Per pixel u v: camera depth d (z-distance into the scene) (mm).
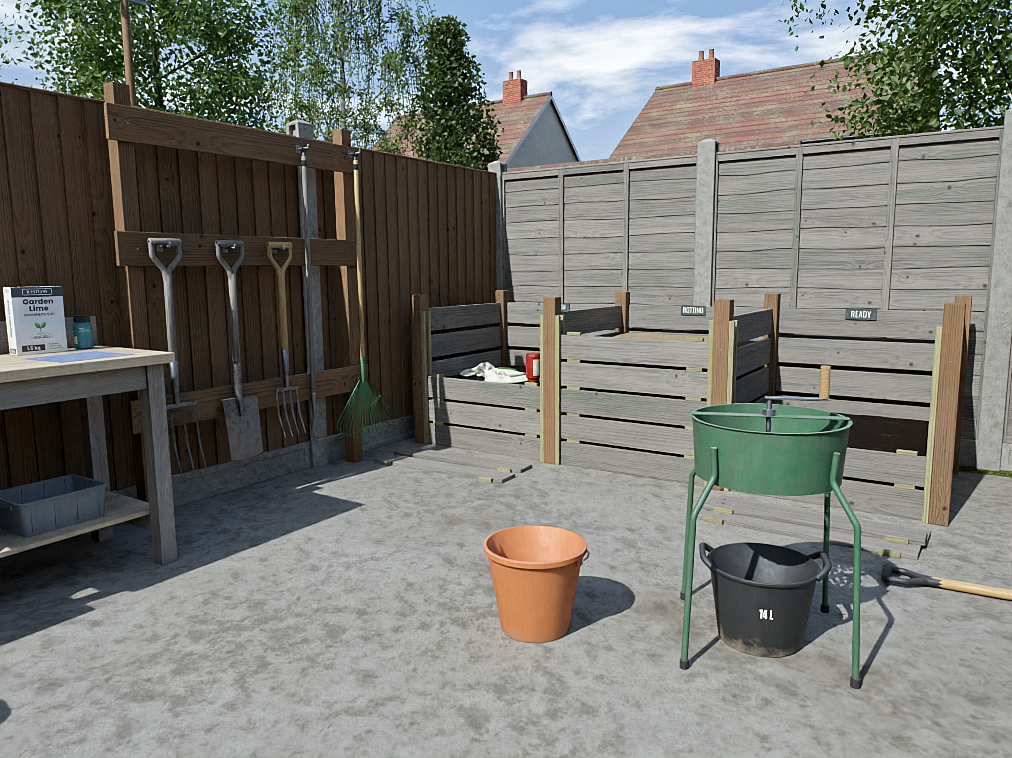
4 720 1822
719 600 2145
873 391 4092
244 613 2380
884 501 3260
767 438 1911
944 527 3106
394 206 4568
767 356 4273
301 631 2258
